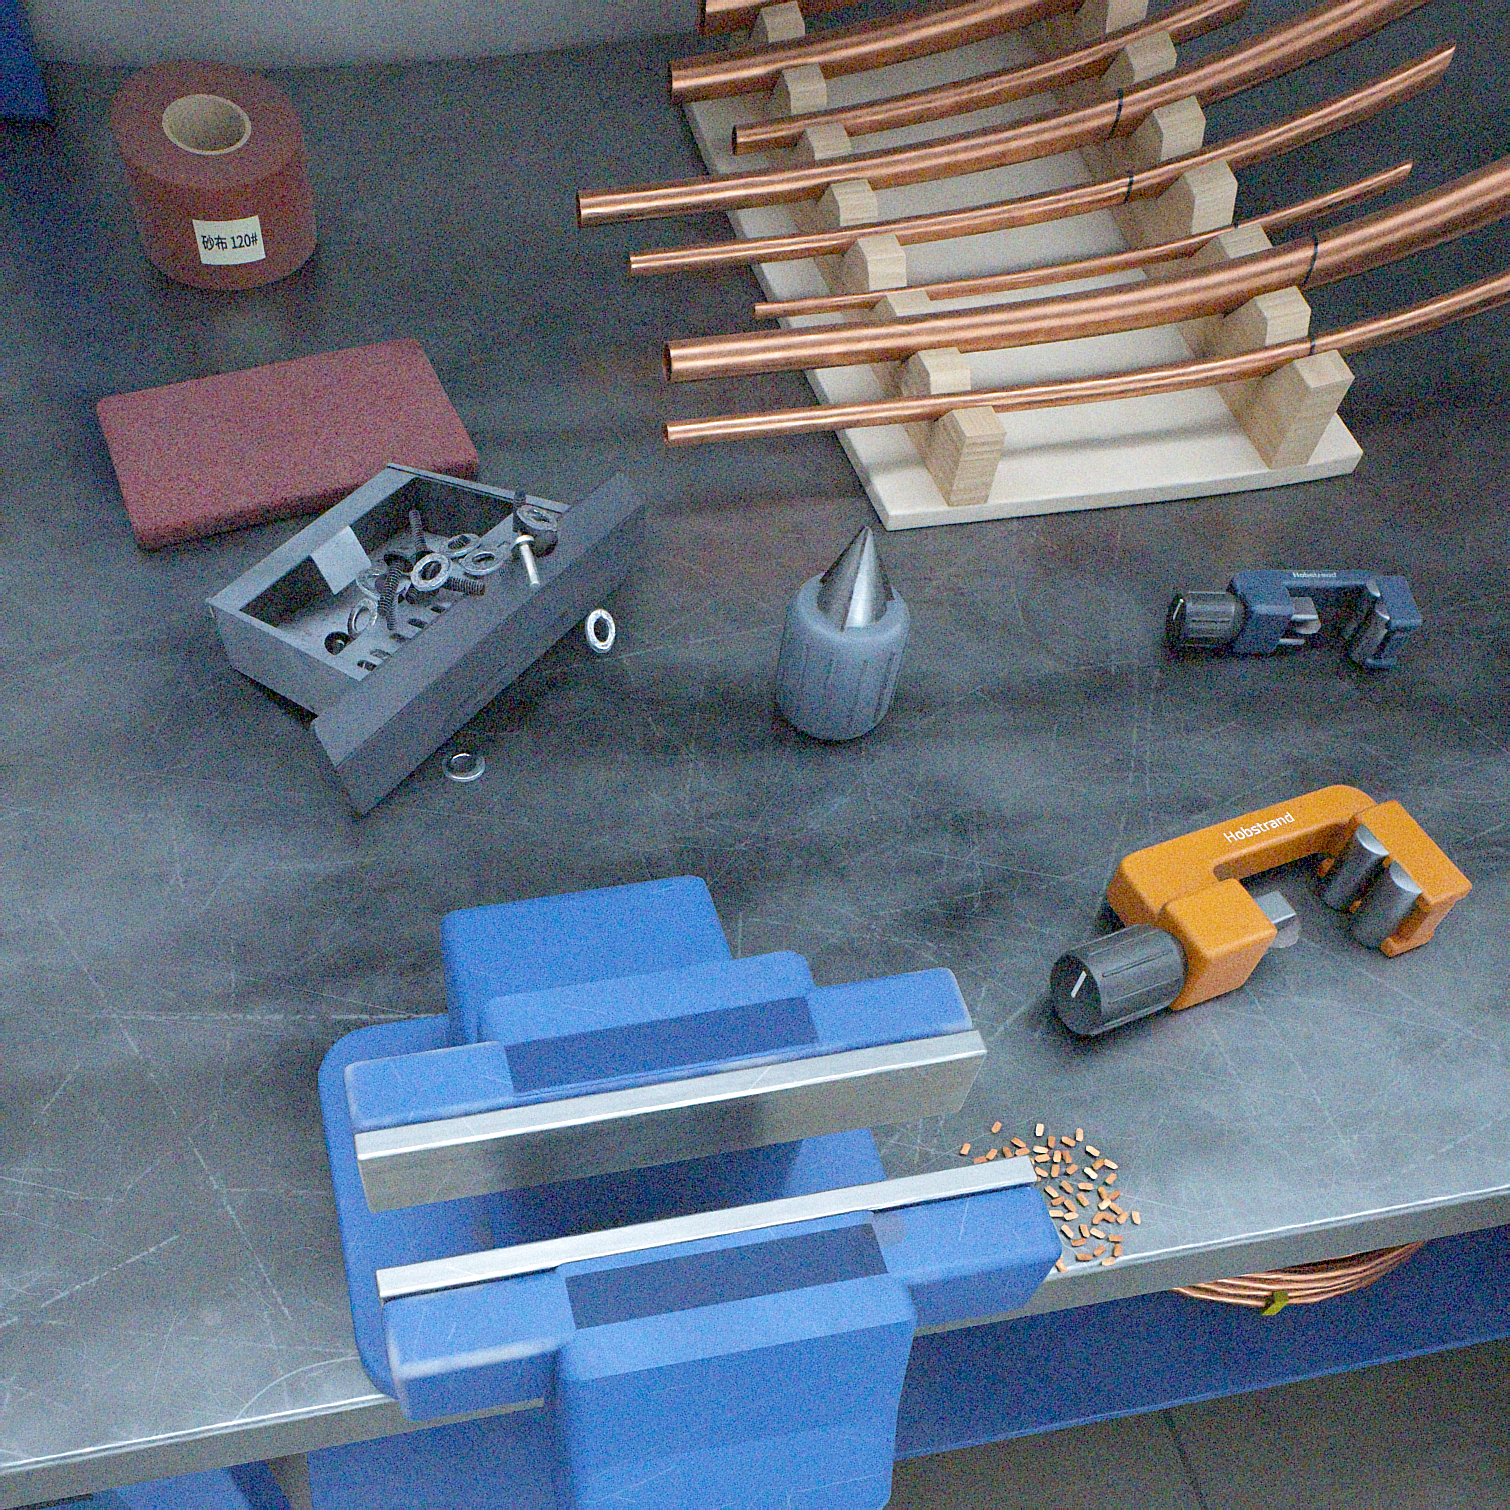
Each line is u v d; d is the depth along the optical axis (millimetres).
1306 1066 457
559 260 657
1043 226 657
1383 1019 466
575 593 521
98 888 480
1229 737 523
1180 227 616
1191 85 637
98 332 625
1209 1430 1279
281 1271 417
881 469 575
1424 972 475
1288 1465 1266
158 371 613
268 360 618
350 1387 401
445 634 484
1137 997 440
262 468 569
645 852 492
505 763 509
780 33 661
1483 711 533
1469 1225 457
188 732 513
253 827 493
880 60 664
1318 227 666
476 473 580
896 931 478
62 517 568
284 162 617
